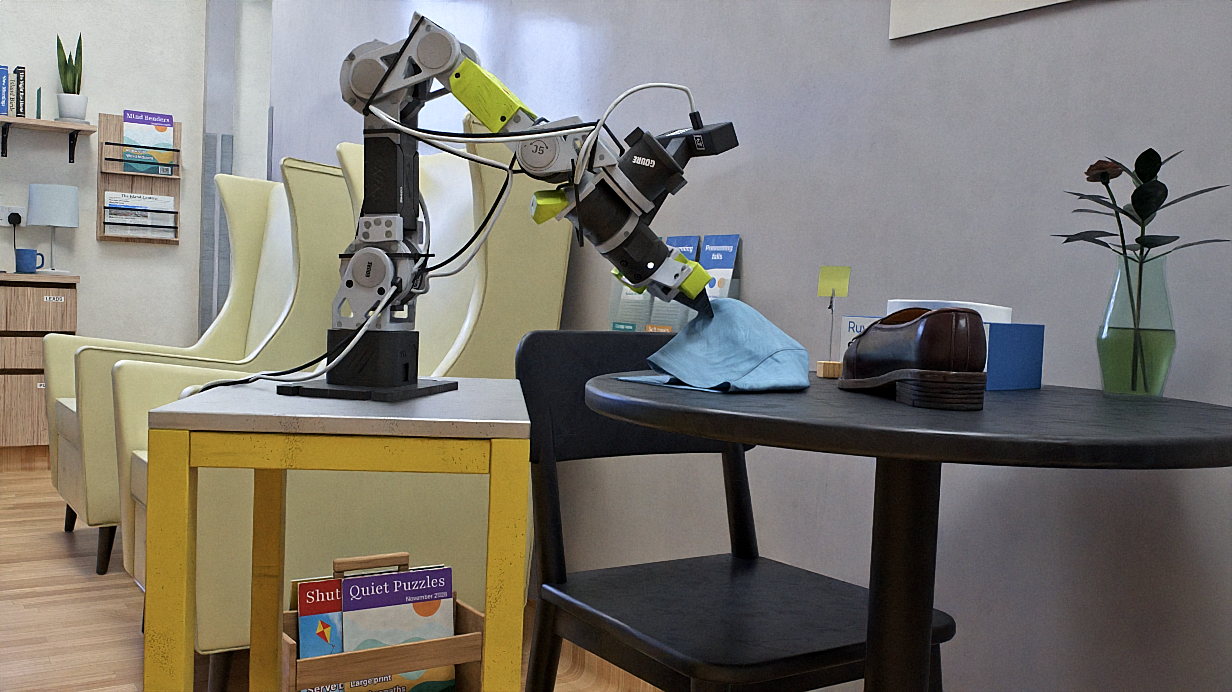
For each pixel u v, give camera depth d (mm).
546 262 2375
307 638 1893
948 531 1609
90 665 2356
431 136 1044
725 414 922
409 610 1995
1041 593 1481
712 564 1615
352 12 3576
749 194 1974
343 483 2160
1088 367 1427
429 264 2611
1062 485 1457
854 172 1766
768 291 1931
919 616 1168
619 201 1121
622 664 1328
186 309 5148
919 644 1170
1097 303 1417
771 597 1457
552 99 2537
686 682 1226
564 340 1540
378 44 1147
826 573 1811
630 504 2271
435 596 2025
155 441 946
